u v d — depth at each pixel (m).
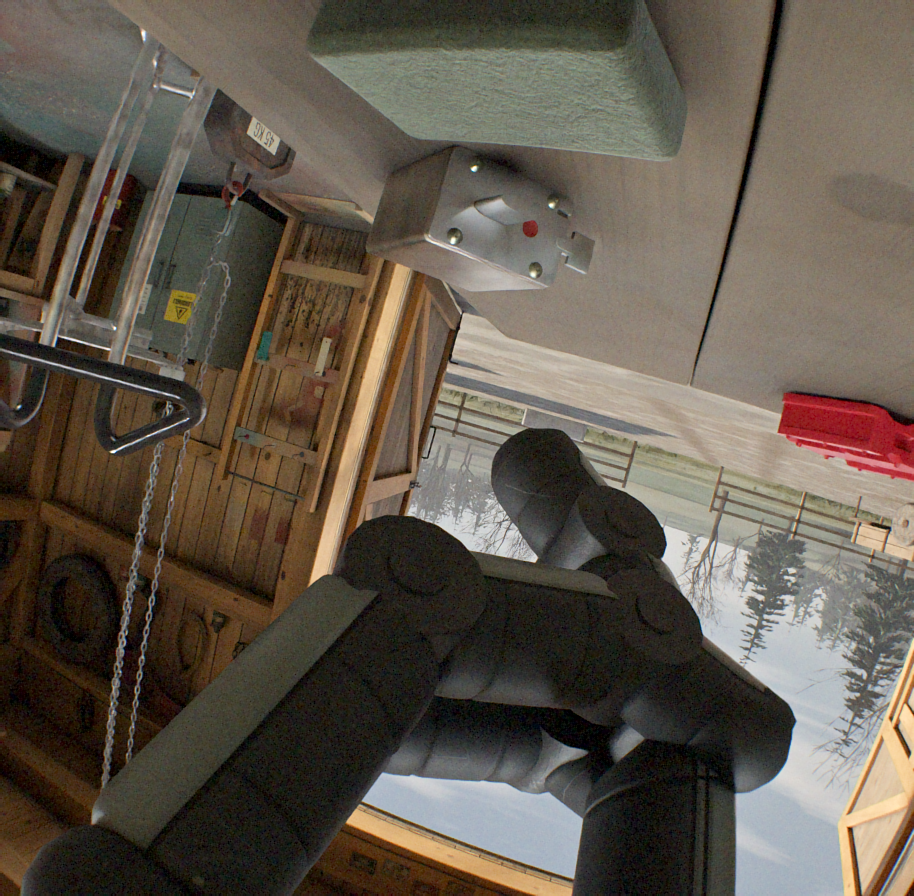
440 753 0.098
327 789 0.062
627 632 0.091
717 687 0.090
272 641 0.071
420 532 0.089
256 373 4.155
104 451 4.465
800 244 0.187
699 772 0.088
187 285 3.590
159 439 0.958
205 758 0.057
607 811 0.088
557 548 0.128
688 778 0.087
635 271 0.278
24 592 4.456
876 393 0.333
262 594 4.097
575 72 0.107
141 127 1.562
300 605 0.076
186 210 3.621
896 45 0.084
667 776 0.087
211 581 4.074
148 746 0.057
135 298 0.993
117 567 4.408
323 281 3.818
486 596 0.085
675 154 0.131
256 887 0.052
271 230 3.854
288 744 0.061
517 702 0.090
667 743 0.092
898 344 0.239
